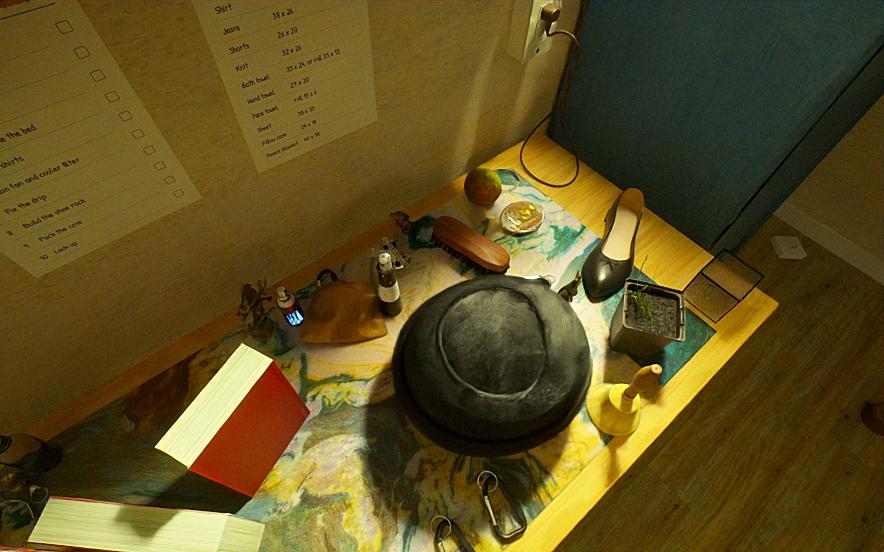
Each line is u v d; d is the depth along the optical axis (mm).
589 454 660
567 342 568
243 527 532
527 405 548
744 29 688
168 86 506
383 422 677
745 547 1248
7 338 581
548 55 929
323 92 641
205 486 623
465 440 571
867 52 596
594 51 906
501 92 910
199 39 495
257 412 534
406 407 609
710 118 801
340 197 809
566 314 586
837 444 1409
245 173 647
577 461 654
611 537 1253
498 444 571
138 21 449
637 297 707
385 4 612
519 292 601
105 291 627
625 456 662
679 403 708
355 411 685
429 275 825
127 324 690
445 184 1001
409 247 859
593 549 1236
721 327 785
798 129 704
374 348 743
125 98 486
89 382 718
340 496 621
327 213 815
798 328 1632
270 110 606
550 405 555
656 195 978
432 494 625
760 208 1139
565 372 561
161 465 636
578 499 629
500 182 898
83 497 611
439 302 625
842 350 1588
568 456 657
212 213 656
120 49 455
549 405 554
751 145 773
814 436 1421
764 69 697
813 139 830
